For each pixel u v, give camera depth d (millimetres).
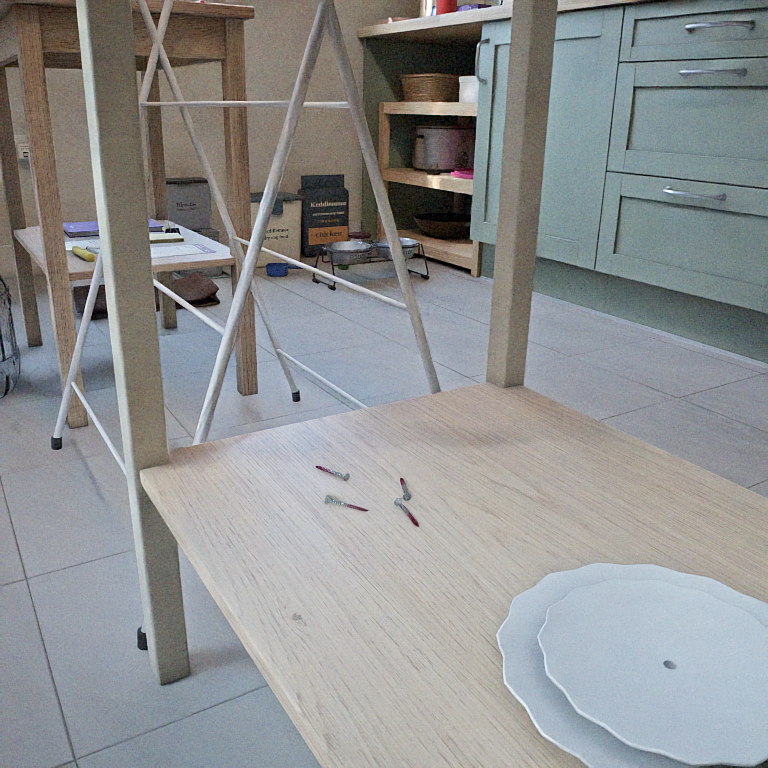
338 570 542
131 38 567
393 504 635
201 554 557
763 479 1249
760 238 1710
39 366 1714
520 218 837
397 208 3315
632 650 453
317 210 2971
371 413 824
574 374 1739
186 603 906
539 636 455
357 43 3005
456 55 3229
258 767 680
